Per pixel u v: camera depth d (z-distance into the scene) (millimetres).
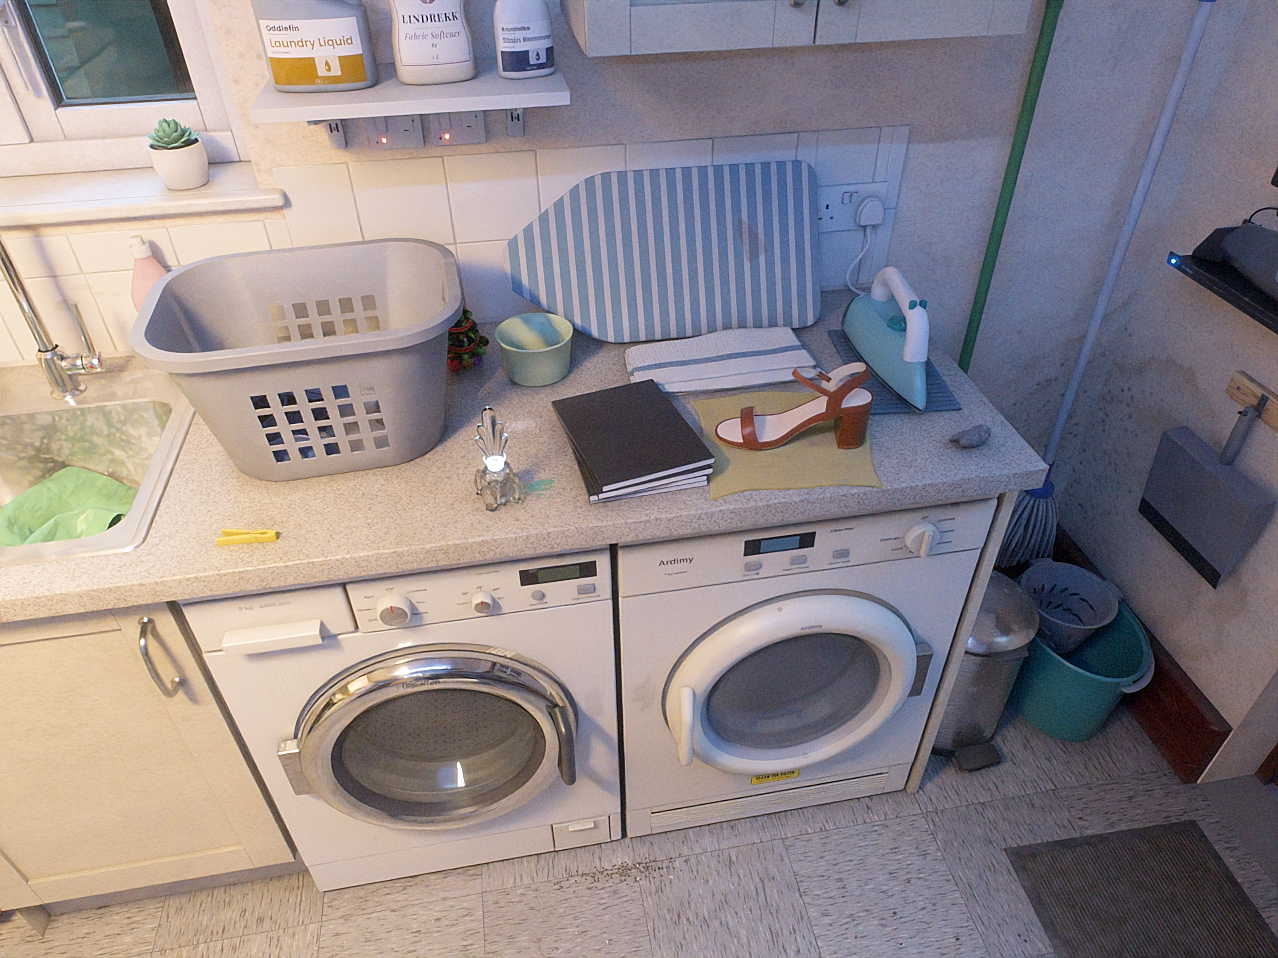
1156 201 1739
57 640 1186
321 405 1163
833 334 1562
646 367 1450
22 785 1351
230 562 1120
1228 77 1583
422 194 1464
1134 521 1967
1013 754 1929
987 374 1934
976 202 1669
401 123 1386
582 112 1438
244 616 1211
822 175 1570
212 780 1413
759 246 1536
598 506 1201
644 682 1465
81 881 1516
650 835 1788
